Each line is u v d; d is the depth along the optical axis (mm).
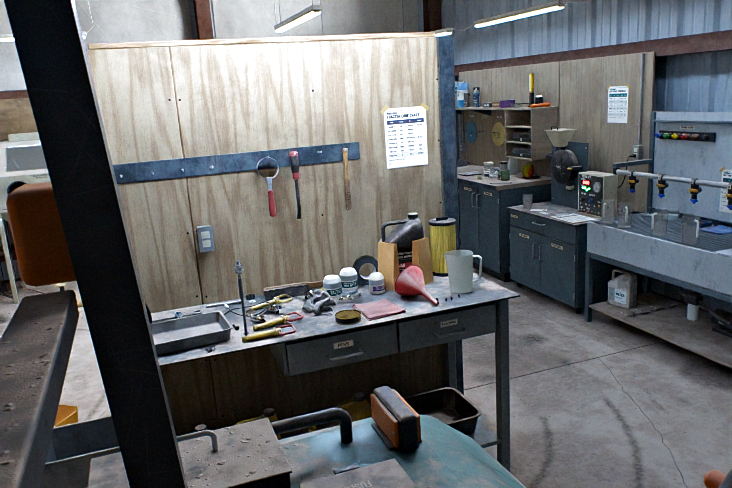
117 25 6597
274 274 2877
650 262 4000
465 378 3898
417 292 2627
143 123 2559
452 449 1077
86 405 3871
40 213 617
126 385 602
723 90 4236
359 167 2919
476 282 2840
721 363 3599
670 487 2749
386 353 2518
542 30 5948
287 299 2777
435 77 2964
